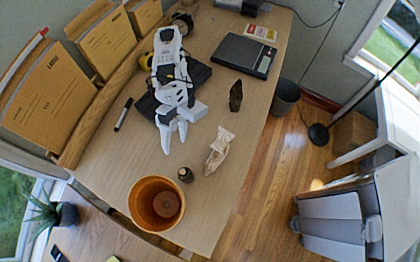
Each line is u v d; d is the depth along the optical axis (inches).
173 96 13.19
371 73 37.11
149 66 26.60
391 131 27.38
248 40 27.99
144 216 16.33
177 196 19.58
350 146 47.29
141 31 24.98
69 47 19.46
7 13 7.97
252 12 31.51
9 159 14.33
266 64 26.14
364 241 16.48
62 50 13.97
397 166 19.31
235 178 20.80
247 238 46.65
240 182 20.60
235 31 30.94
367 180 20.90
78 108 19.64
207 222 18.91
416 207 15.86
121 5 18.47
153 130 23.37
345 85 48.49
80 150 21.52
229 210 19.38
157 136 23.03
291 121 60.71
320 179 52.36
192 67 25.56
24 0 9.18
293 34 43.55
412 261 19.88
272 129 59.68
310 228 32.29
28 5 10.09
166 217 18.74
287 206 49.76
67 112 18.03
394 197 17.44
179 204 19.34
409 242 13.65
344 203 22.59
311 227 31.89
